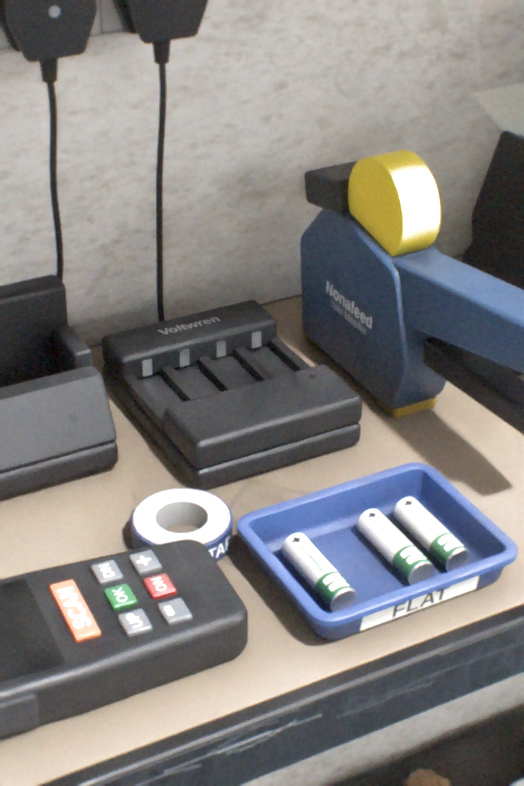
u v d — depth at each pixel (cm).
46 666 61.8
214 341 85.0
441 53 95.7
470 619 68.8
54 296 79.2
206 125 89.6
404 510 73.5
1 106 82.4
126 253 91.3
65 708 62.2
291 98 91.7
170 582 66.3
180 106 88.1
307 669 65.8
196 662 64.7
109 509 75.9
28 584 66.4
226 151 91.3
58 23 75.2
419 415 84.0
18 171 84.9
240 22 87.3
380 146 97.0
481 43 96.9
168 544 69.1
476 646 68.3
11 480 75.5
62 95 84.0
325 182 83.1
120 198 89.2
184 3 78.1
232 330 85.5
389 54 93.7
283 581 67.7
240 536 71.1
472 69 97.6
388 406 83.2
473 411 84.4
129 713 63.2
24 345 79.8
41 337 80.1
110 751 61.3
